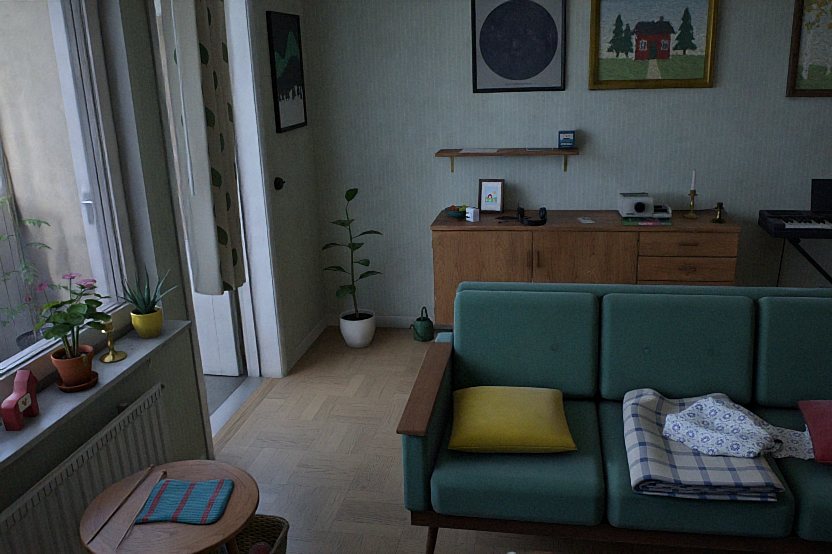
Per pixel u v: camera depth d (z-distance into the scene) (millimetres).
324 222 4510
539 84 4006
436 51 4075
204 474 1966
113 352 2356
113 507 1827
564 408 2581
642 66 3872
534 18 3908
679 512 2070
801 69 3725
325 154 4378
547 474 2177
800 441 2279
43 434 1896
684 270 3696
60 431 2140
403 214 4397
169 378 2766
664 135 3975
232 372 3957
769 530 2033
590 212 4080
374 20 4088
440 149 4221
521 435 2247
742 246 4071
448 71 4095
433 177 4294
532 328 2612
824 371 2429
